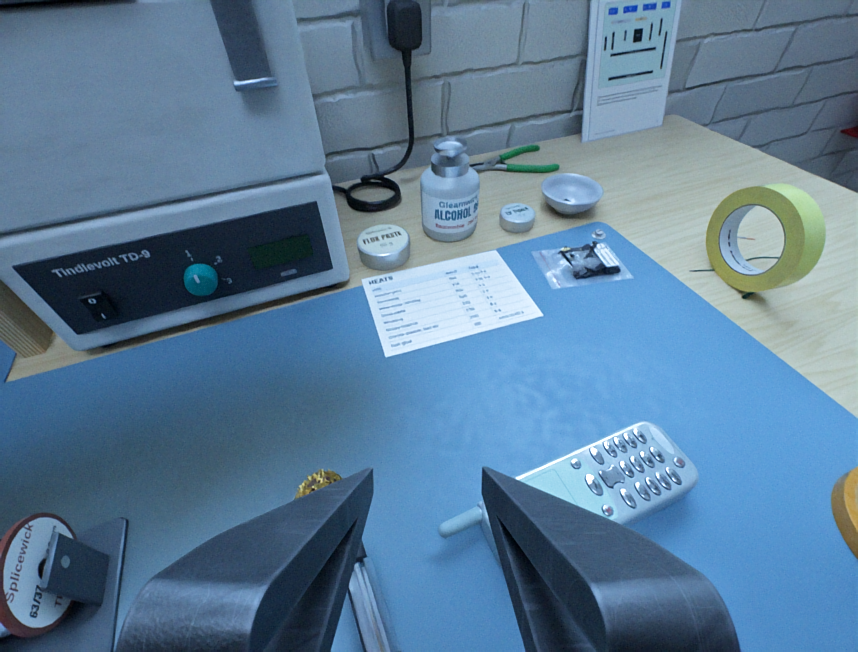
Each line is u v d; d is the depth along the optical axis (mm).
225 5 224
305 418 298
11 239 266
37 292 290
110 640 207
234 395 314
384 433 288
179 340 355
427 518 248
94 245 285
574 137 639
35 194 253
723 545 234
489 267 414
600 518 88
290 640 89
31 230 269
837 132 959
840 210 477
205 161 277
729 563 228
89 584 212
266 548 75
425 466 271
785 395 302
